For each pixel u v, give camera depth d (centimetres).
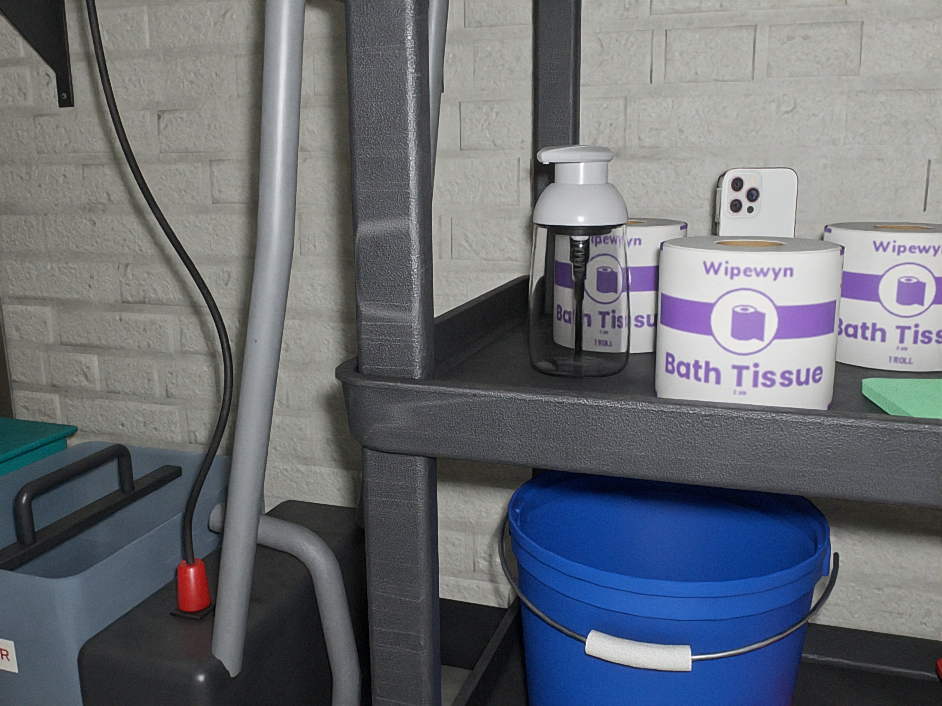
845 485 42.8
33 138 123.0
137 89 115.5
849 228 66.1
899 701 83.6
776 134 91.9
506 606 114.1
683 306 53.7
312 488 119.8
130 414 127.4
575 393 46.1
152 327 122.5
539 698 68.8
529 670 70.4
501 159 101.7
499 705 84.0
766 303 50.9
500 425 47.8
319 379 116.1
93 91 118.1
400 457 51.6
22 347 131.9
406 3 45.8
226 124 112.2
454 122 103.0
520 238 102.9
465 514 113.1
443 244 106.7
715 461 44.5
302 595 79.4
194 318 120.2
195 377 122.0
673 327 54.7
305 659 80.4
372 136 47.9
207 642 69.6
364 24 46.7
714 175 95.0
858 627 100.2
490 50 99.5
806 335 51.7
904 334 63.5
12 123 123.4
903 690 85.3
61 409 132.1
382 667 55.3
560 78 83.9
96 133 119.0
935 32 85.1
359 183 48.7
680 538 81.6
